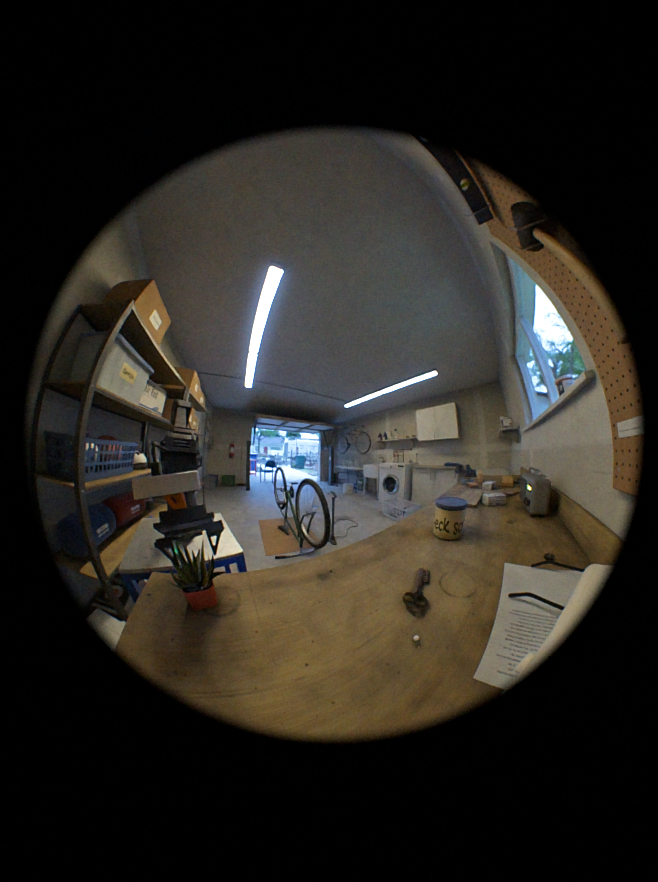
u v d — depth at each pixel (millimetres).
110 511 269
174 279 471
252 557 1176
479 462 2121
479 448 2150
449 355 1582
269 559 1203
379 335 1469
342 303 1077
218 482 3946
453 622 86
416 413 3138
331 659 68
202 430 3157
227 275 649
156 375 827
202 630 62
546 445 351
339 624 128
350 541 1687
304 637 101
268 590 187
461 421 2502
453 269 539
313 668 53
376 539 403
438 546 310
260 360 1948
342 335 1516
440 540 337
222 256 482
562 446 204
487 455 2002
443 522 349
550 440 306
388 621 125
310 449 16448
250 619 114
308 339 1584
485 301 671
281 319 1244
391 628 110
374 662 59
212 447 3967
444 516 350
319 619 137
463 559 225
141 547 195
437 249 441
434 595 155
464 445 2418
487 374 1748
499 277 268
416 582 195
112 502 324
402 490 2810
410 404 3609
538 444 462
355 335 1505
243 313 1082
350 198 234
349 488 4108
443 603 130
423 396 3117
